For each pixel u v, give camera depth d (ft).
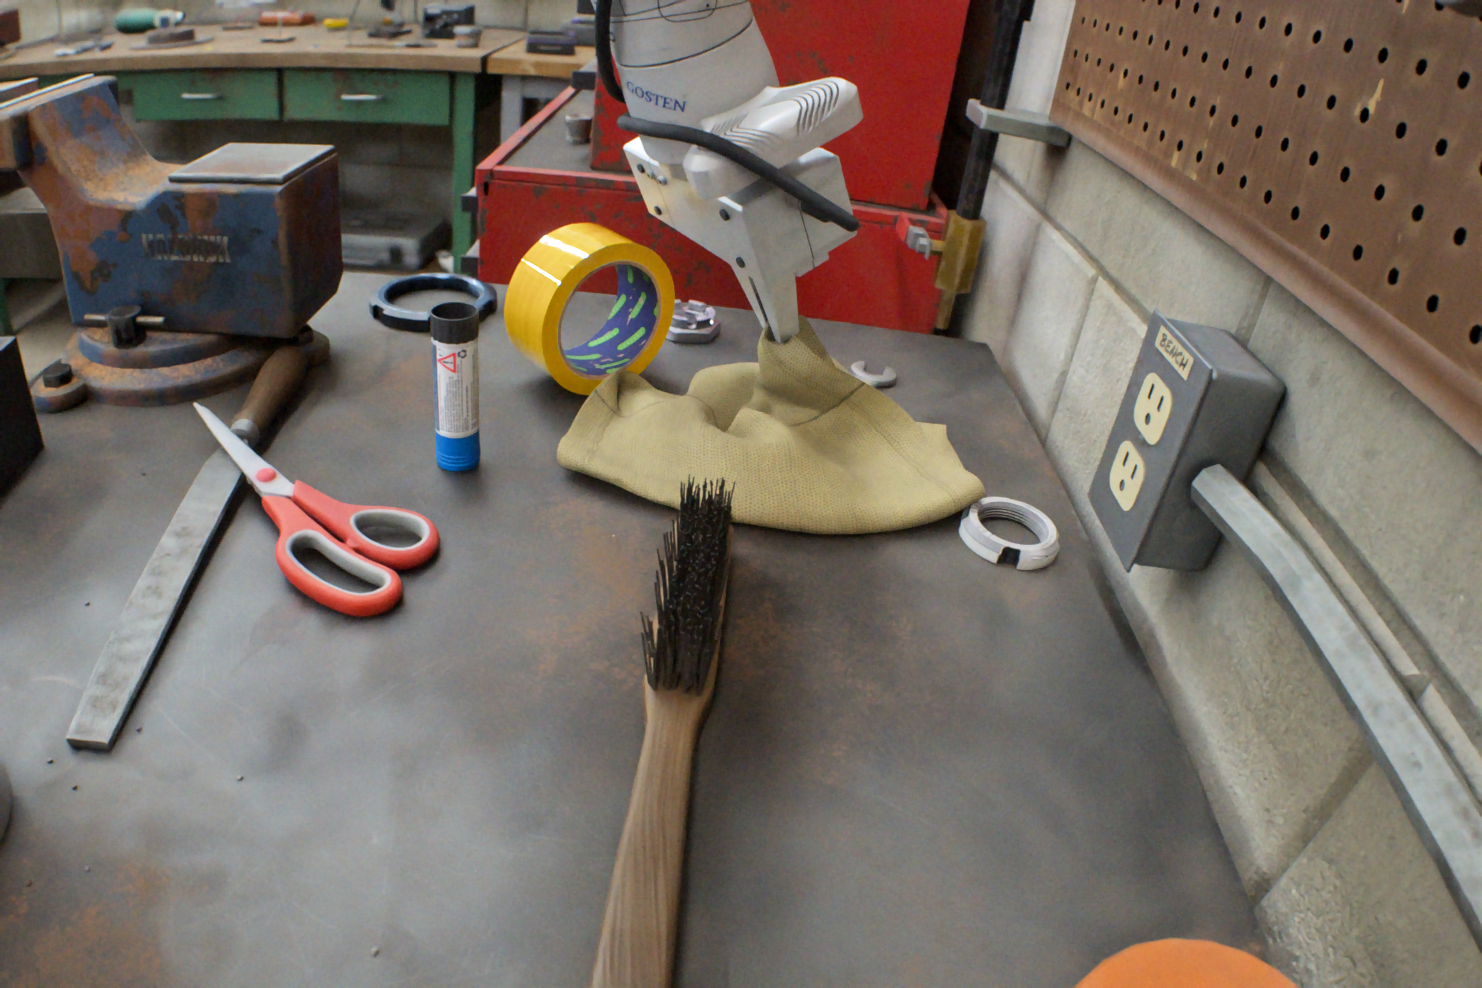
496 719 1.219
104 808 0.978
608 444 1.809
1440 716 0.897
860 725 1.302
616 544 1.576
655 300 1.990
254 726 1.134
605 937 0.909
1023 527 1.790
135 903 0.887
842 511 1.655
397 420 1.821
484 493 1.649
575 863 1.052
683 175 1.449
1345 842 1.020
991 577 1.638
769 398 1.951
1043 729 1.336
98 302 1.735
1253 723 1.276
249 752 1.098
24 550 1.326
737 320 2.447
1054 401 2.247
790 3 2.567
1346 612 1.041
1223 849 1.169
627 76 1.336
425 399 1.905
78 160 1.605
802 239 1.442
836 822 1.154
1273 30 1.180
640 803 1.073
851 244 2.847
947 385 2.289
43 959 0.799
